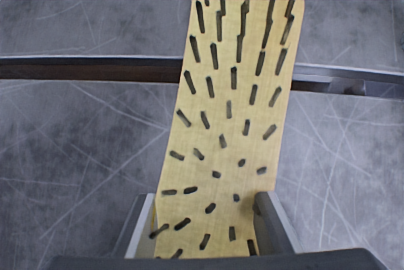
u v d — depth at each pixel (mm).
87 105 188
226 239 152
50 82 193
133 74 204
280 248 100
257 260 79
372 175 168
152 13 195
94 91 189
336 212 167
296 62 183
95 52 194
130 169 179
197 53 157
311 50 183
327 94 178
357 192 167
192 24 173
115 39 194
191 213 156
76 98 189
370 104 175
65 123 187
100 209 176
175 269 77
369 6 186
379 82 193
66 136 185
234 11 173
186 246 153
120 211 175
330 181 170
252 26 170
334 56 182
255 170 157
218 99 165
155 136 181
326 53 182
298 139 175
